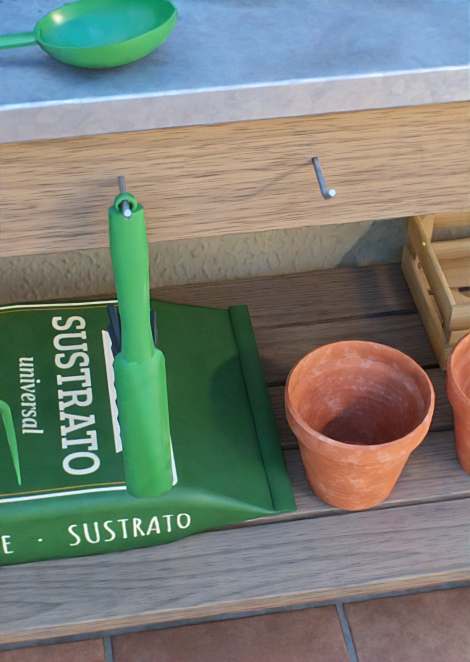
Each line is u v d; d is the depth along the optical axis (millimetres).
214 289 1611
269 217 900
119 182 847
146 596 1270
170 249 1602
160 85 784
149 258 1608
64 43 804
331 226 1619
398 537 1324
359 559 1303
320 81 791
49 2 860
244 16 846
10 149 820
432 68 799
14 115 772
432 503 1357
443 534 1327
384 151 873
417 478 1383
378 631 1467
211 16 846
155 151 840
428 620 1478
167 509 1258
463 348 1344
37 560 1289
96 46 759
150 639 1459
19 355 1380
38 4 858
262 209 893
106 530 1269
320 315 1576
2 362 1372
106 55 765
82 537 1270
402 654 1444
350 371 1353
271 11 851
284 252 1639
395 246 1664
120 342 938
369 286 1616
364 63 803
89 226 878
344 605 1493
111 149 833
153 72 795
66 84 785
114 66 785
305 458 1318
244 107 796
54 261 1585
